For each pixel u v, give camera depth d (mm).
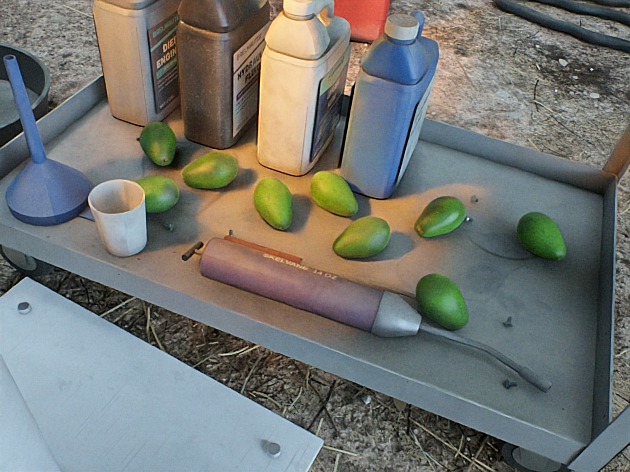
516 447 765
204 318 756
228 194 940
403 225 931
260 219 907
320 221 918
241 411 810
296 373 875
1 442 506
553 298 854
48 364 831
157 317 920
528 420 711
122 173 949
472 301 834
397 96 822
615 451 625
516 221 965
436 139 1090
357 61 1554
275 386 857
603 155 1362
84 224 862
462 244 914
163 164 945
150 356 856
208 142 1005
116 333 878
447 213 882
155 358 855
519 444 686
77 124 1027
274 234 888
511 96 1508
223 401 818
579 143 1387
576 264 909
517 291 857
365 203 958
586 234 960
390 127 859
